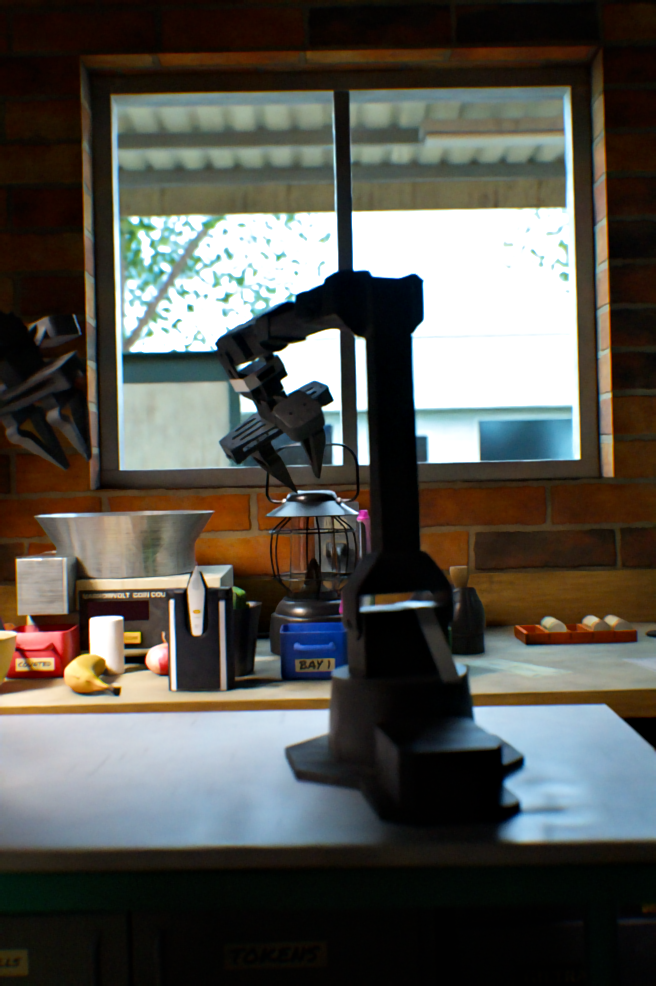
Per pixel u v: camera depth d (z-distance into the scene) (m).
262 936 1.305
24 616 1.897
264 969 1.305
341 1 1.930
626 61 1.936
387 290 1.014
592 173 2.023
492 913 1.402
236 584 1.902
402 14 1.931
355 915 1.307
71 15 1.924
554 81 2.029
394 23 1.931
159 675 1.489
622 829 0.802
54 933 1.303
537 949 1.386
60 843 0.802
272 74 2.023
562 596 1.909
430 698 0.959
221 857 0.786
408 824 0.822
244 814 0.862
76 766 1.025
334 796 0.906
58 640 1.482
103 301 2.018
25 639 1.482
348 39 1.930
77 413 1.255
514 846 0.780
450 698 0.969
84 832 0.827
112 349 2.018
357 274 1.013
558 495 1.931
